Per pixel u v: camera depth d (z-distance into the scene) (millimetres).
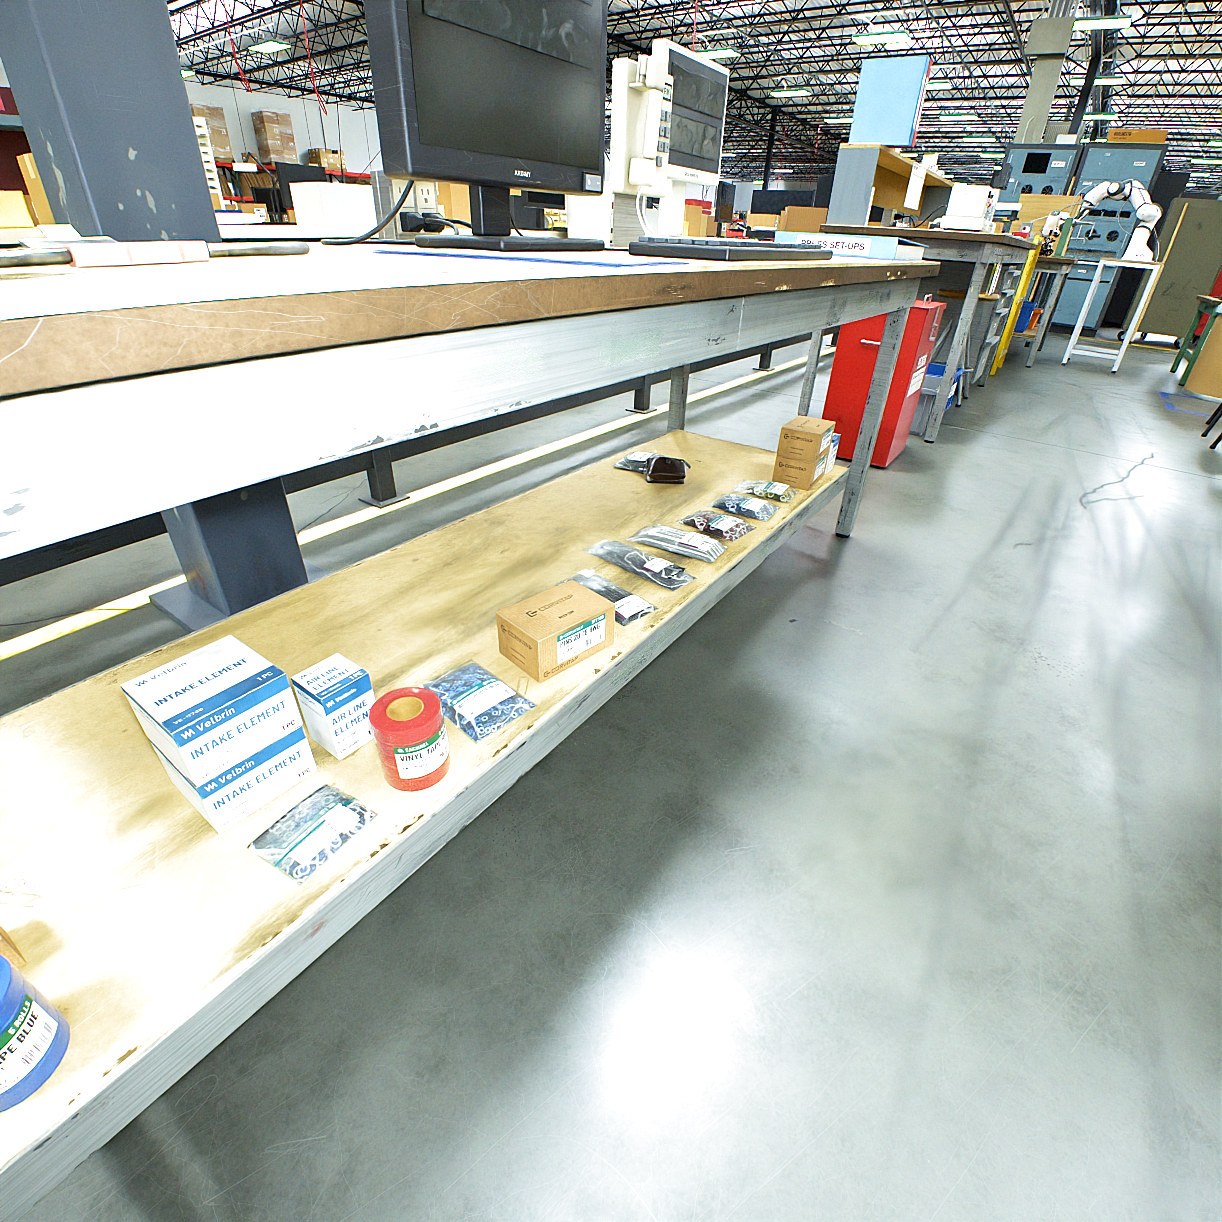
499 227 857
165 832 643
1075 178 6491
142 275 334
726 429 2853
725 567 1207
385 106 648
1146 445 2975
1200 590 1671
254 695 625
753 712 1174
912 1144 607
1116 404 3790
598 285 483
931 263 1410
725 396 3433
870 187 2494
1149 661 1364
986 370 3964
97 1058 461
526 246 765
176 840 636
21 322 220
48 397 260
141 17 872
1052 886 868
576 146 852
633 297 526
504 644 918
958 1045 688
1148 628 1486
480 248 755
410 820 672
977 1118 626
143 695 608
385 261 488
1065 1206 562
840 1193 573
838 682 1262
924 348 2289
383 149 676
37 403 257
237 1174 566
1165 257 6279
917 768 1062
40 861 604
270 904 581
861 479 1756
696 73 1290
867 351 2283
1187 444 3040
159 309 255
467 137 710
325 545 1707
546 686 878
